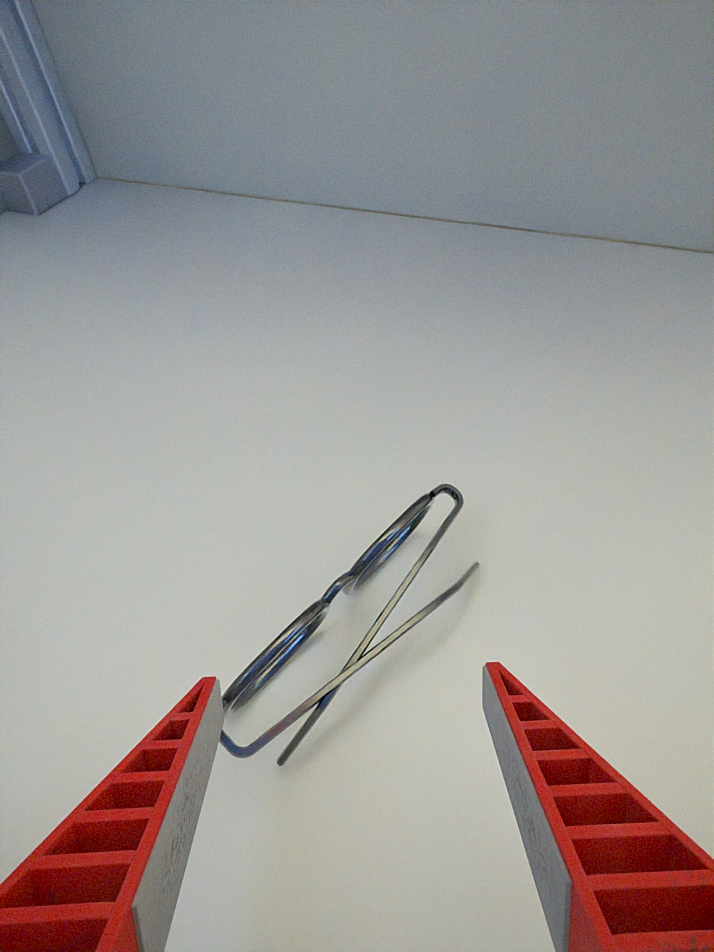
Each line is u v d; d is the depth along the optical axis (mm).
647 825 131
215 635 270
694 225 434
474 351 387
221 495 323
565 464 321
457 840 213
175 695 254
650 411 342
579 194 448
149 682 258
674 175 417
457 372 375
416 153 471
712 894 119
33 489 336
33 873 128
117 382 392
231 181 549
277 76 470
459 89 429
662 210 435
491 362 379
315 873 210
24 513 325
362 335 406
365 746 235
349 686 251
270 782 230
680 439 327
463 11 397
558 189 451
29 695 259
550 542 290
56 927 117
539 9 382
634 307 405
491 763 228
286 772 231
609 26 375
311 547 298
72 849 140
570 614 265
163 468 339
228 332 419
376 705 245
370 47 432
